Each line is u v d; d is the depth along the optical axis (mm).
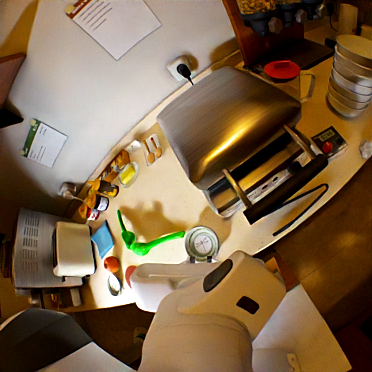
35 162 443
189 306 84
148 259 429
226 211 287
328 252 754
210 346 55
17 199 485
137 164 572
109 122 530
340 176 246
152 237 447
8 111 227
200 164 216
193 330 65
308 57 337
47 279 398
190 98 276
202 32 367
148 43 345
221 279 93
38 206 615
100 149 608
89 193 687
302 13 183
